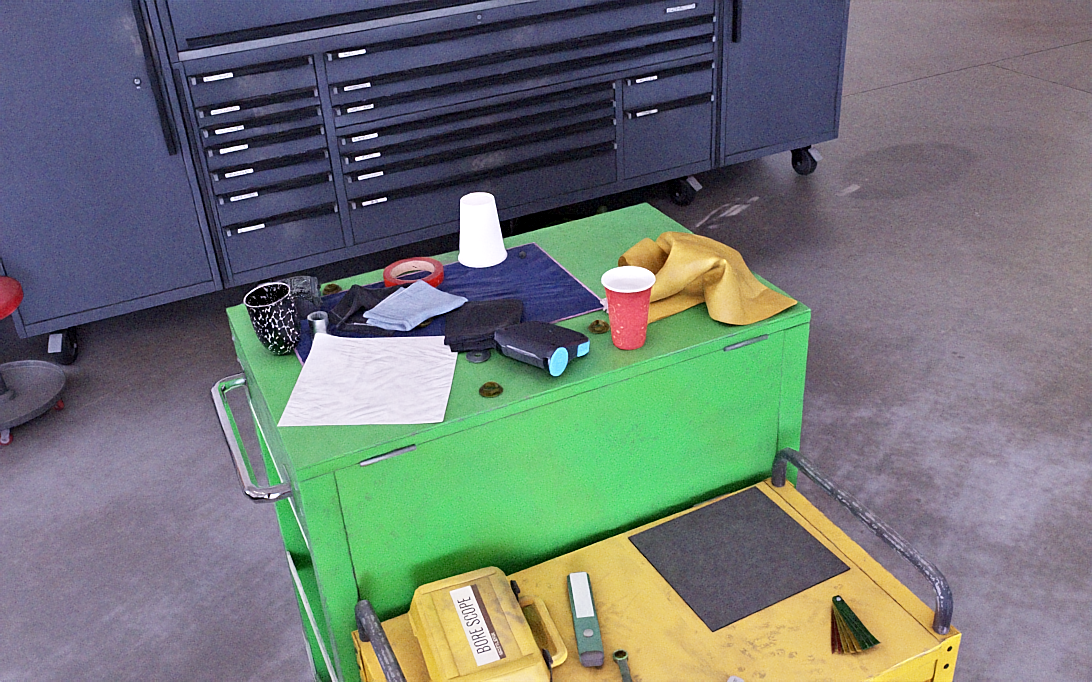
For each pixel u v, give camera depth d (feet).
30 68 10.741
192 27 11.226
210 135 11.709
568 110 13.521
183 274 12.384
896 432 10.135
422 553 4.978
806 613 4.809
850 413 10.465
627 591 5.012
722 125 14.730
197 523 9.657
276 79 11.843
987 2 24.596
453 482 4.867
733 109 14.705
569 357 4.967
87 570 9.191
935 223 14.202
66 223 11.565
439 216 13.485
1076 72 19.520
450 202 13.463
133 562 9.241
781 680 4.483
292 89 11.970
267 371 5.187
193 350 12.535
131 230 11.899
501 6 12.594
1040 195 14.768
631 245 6.173
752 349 5.314
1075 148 16.222
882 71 20.415
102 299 12.106
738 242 14.108
